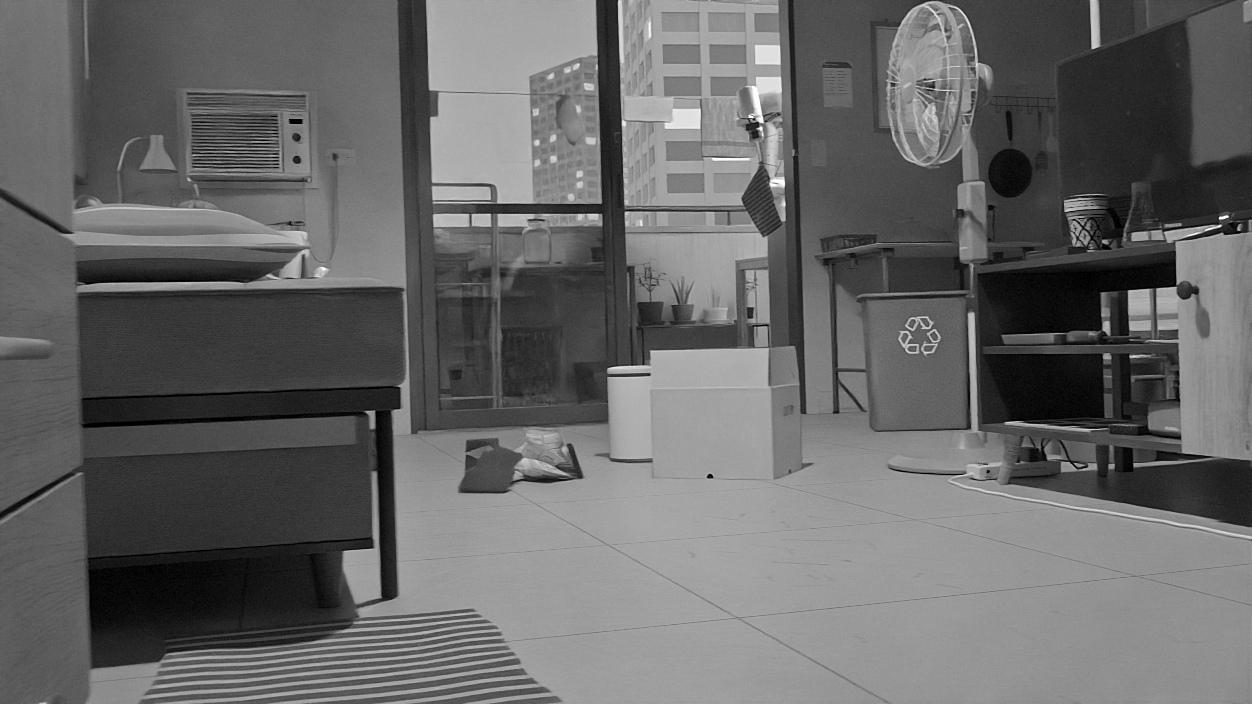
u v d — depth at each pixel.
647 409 3.499
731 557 1.912
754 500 2.584
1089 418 2.765
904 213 5.626
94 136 4.630
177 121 4.709
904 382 4.305
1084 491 2.553
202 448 1.522
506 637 1.430
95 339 1.465
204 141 4.613
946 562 1.811
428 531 2.287
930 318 4.283
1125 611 1.456
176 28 4.717
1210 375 2.041
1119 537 1.975
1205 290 2.046
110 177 4.645
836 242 5.319
